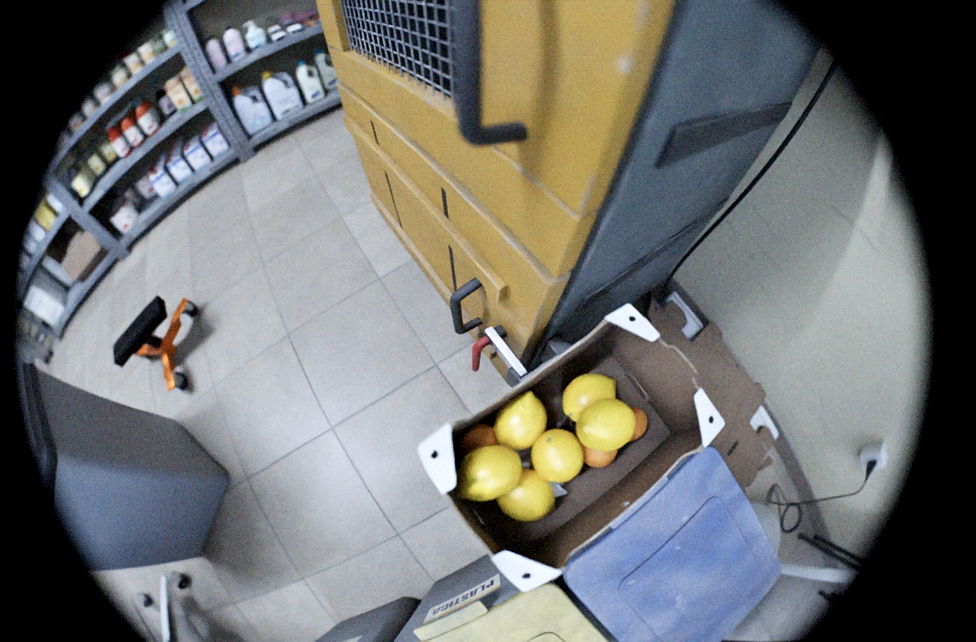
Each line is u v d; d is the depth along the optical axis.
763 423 0.688
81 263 0.866
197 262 1.056
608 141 0.173
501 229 0.370
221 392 0.850
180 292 1.002
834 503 0.504
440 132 0.347
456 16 0.120
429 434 0.815
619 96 0.141
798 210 0.428
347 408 0.840
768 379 0.710
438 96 0.326
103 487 0.301
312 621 0.589
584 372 0.471
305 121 1.407
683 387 0.358
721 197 0.494
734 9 0.081
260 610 0.581
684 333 0.800
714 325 0.784
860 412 0.404
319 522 0.717
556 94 0.176
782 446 0.712
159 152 1.129
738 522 0.350
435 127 0.348
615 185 0.225
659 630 0.289
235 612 0.562
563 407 0.422
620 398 0.455
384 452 0.796
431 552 0.695
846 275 0.373
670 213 0.360
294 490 0.748
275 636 0.546
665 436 0.429
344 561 0.678
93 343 0.918
